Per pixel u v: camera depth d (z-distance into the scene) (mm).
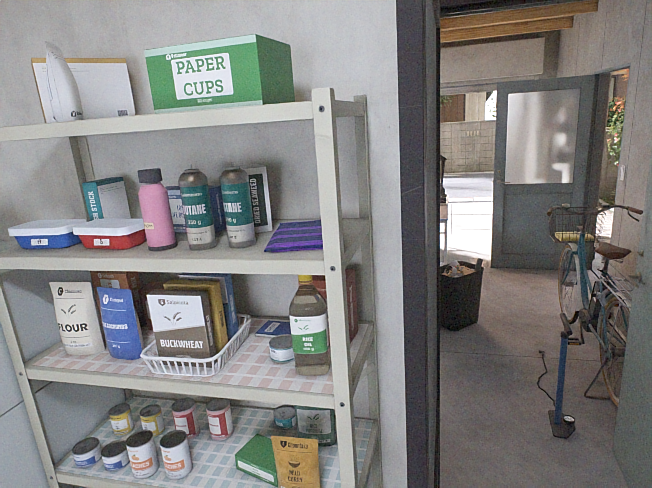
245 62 871
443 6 1081
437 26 1030
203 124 892
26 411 1278
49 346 1351
